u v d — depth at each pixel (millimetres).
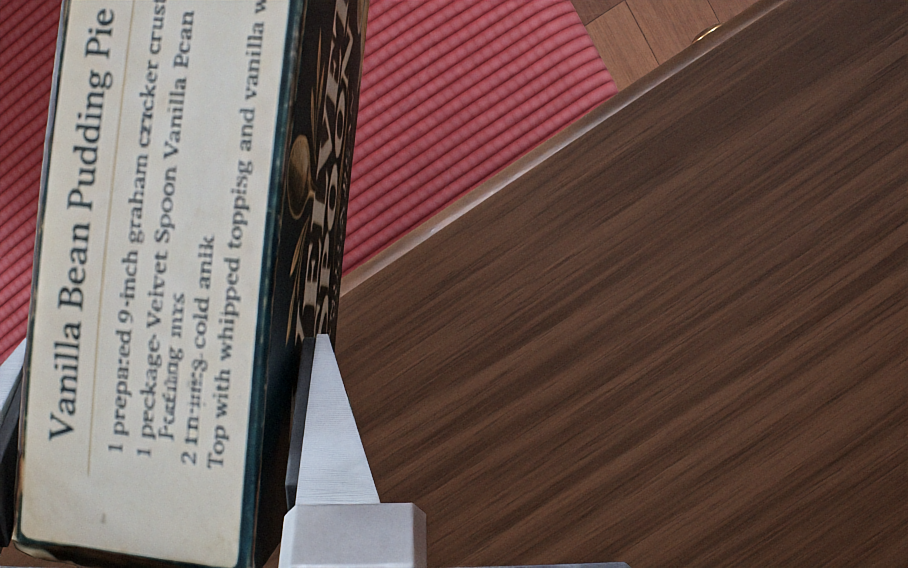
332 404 149
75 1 143
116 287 142
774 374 301
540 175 305
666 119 301
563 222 305
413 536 125
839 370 300
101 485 142
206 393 142
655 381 304
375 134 596
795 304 300
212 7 143
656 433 305
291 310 156
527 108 600
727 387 302
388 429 311
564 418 307
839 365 300
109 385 142
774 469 302
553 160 304
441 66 595
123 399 142
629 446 305
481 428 309
